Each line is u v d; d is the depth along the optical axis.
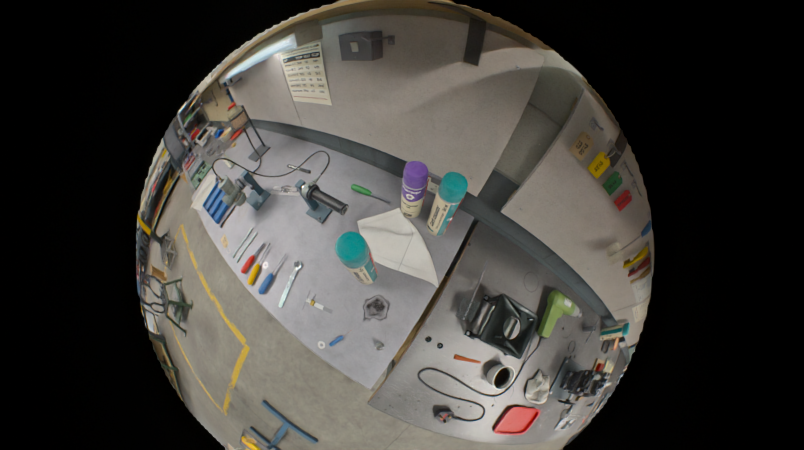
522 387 0.459
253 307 1.397
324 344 0.520
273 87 0.448
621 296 0.302
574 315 0.494
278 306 0.552
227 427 0.811
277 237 0.625
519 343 0.433
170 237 1.627
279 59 0.292
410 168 0.458
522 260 0.600
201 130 1.046
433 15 0.115
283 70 0.350
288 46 0.150
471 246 0.615
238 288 1.444
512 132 0.292
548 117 0.221
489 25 0.086
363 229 0.606
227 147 0.915
